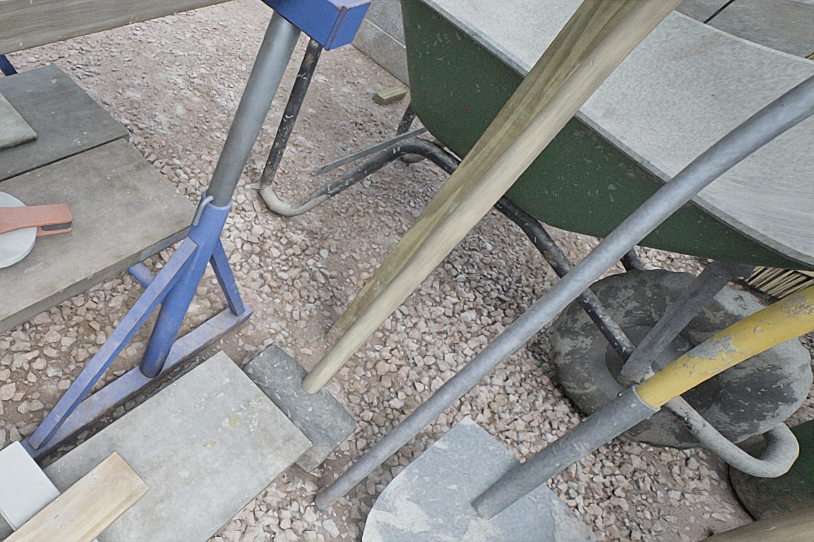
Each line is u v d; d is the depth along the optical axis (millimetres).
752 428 1133
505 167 756
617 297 1205
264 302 1345
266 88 644
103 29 414
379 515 1013
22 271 878
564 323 1314
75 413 1040
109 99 1623
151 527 864
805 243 946
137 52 1782
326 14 549
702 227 867
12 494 790
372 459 981
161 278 856
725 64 1217
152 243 977
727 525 1302
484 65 1006
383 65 2096
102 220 976
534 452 1288
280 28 594
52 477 870
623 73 1299
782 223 1019
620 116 1311
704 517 1298
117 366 1153
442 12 991
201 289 1310
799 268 833
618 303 1208
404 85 2069
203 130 1650
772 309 665
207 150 1602
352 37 579
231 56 1894
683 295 1039
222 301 1314
